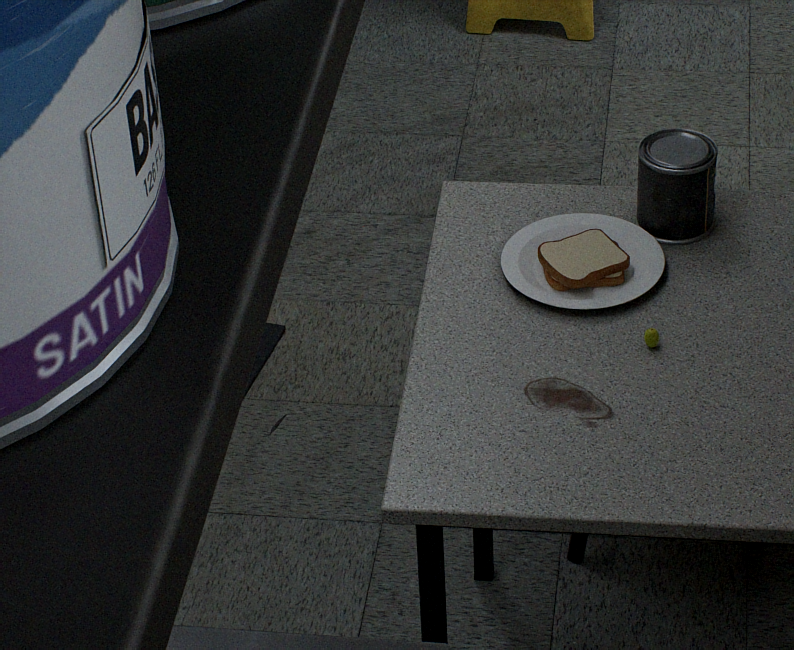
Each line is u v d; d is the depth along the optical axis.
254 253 0.518
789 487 2.440
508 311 2.735
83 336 0.466
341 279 4.062
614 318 2.714
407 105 4.569
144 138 0.473
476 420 2.560
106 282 0.468
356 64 4.720
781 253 2.814
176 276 0.511
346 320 3.955
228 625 3.325
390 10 4.914
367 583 3.388
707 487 2.446
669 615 3.303
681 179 2.774
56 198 0.442
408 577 3.395
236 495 3.571
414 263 4.094
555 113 4.518
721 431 2.525
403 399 2.599
